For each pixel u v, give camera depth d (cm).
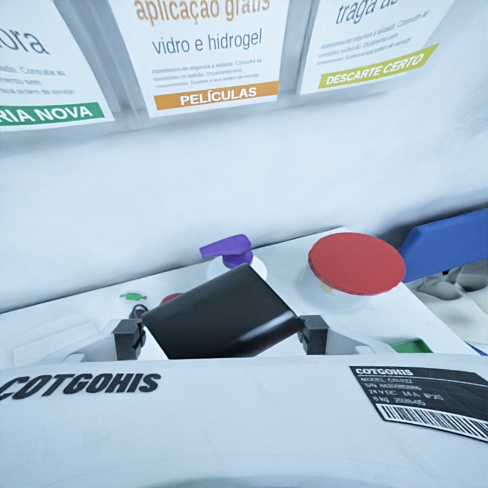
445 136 41.5
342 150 36.8
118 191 30.8
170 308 12.9
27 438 6.8
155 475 5.8
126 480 5.8
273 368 8.7
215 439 6.3
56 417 7.1
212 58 19.3
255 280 13.1
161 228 39.1
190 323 12.4
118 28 17.2
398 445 6.4
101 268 43.3
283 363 9.0
